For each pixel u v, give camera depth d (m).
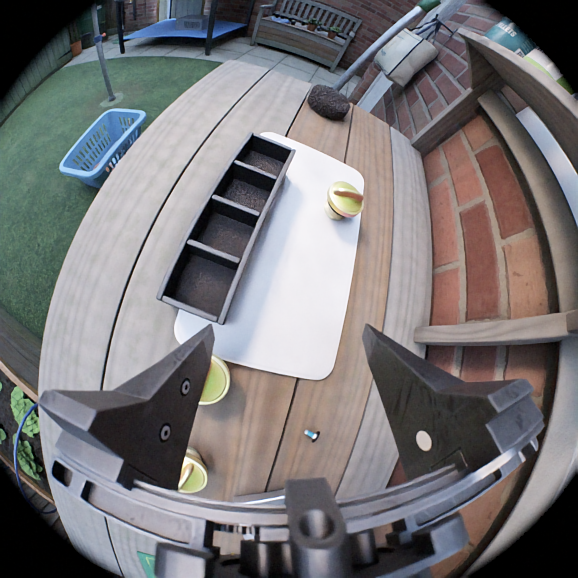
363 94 1.383
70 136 0.823
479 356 0.216
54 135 0.757
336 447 0.227
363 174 0.332
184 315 0.205
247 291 0.230
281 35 1.458
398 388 0.076
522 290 0.175
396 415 0.075
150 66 1.145
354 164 0.331
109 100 0.953
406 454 0.064
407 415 0.068
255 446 0.200
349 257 0.280
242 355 0.215
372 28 1.294
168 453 0.055
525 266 0.175
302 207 0.273
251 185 0.230
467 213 0.296
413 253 0.332
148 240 0.209
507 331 0.153
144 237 0.208
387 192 0.343
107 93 0.964
